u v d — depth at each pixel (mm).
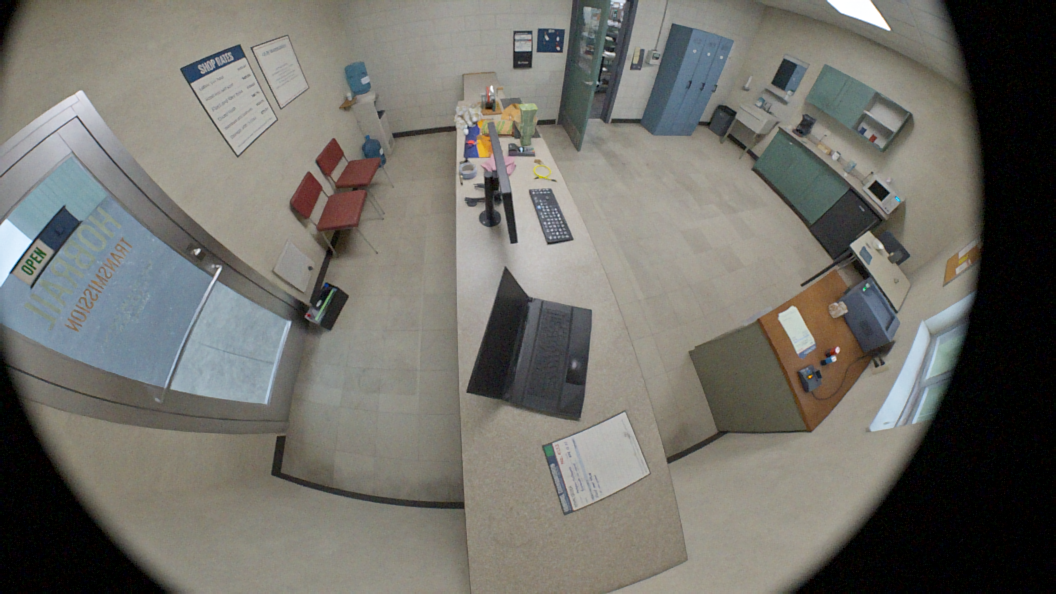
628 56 2918
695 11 2310
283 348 1288
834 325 581
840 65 1181
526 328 794
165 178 664
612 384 630
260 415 898
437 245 2210
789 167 2048
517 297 798
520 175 1434
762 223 2009
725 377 932
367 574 260
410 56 2843
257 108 1281
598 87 4763
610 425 536
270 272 1340
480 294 921
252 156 1263
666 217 2249
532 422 580
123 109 429
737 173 2709
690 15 2366
